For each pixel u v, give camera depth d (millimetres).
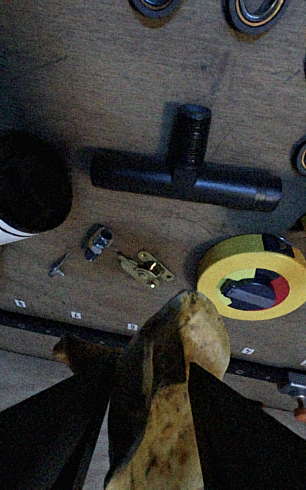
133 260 320
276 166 215
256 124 196
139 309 399
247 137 203
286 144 202
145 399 63
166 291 357
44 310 450
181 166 198
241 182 203
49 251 338
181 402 88
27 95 208
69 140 228
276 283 269
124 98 198
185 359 93
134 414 62
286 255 245
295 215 244
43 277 381
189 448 84
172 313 77
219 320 98
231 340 419
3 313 468
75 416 56
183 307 85
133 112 204
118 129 215
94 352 97
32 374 584
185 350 93
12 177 201
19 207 202
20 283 402
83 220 291
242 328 390
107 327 456
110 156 213
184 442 84
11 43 185
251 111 190
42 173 220
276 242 252
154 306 387
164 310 74
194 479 80
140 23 166
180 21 162
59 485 58
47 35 178
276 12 148
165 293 360
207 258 281
